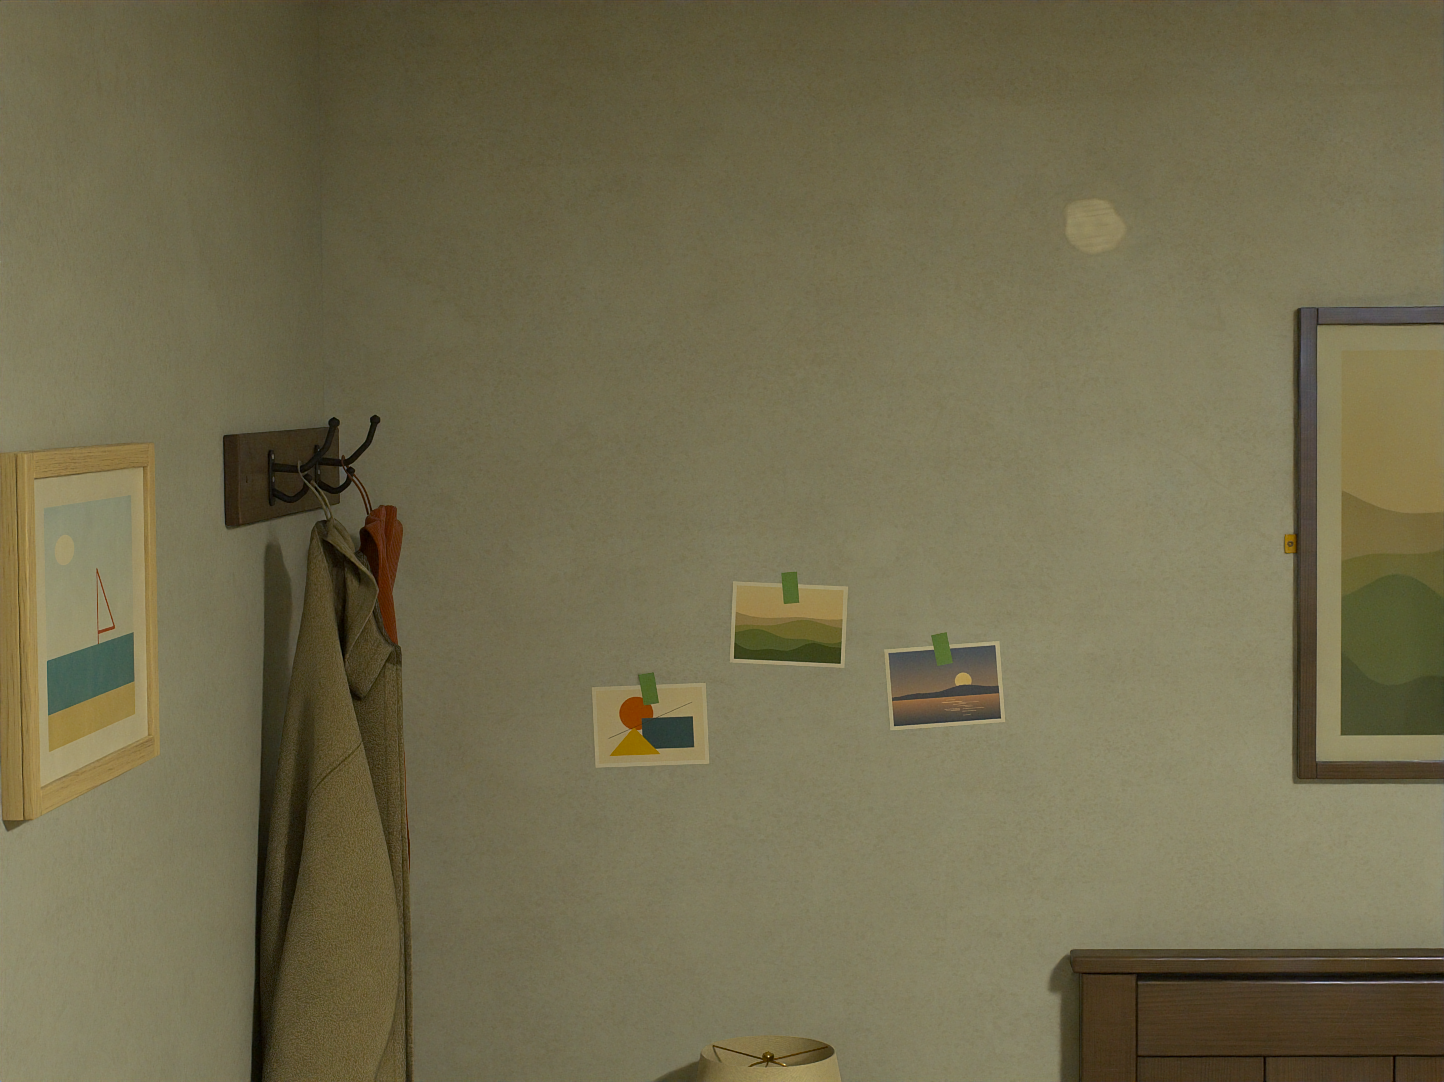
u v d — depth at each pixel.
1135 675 3.516
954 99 3.489
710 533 3.537
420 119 3.530
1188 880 3.526
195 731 2.871
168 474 2.769
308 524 3.453
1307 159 3.468
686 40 3.505
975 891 3.543
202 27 2.917
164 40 2.760
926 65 3.489
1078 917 3.537
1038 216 3.491
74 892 2.431
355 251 3.544
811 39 3.496
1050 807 3.531
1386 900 3.513
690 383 3.528
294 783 3.131
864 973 3.557
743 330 3.521
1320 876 3.516
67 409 2.422
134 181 2.646
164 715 2.746
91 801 2.487
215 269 2.972
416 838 3.581
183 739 2.821
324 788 3.087
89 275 2.492
